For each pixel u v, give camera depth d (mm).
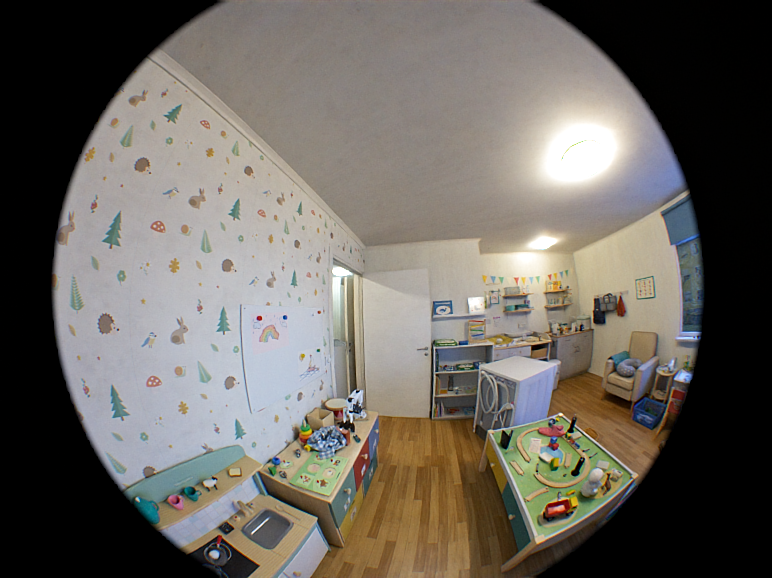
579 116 333
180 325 438
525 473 546
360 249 2652
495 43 205
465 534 419
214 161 525
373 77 485
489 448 986
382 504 828
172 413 308
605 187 716
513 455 747
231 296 699
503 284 3008
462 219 1880
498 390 1410
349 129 794
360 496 813
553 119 461
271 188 937
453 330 2416
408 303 2399
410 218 1907
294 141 821
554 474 412
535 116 504
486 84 435
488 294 3062
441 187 1341
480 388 1660
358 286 2629
